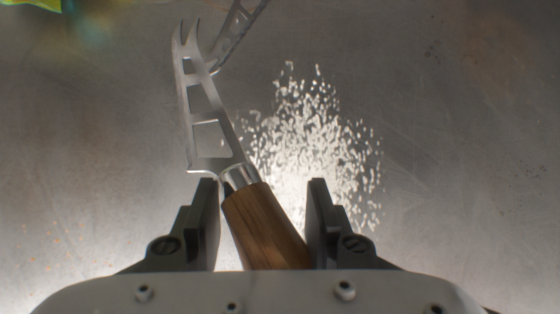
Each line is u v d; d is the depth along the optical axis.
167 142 0.285
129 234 0.269
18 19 0.272
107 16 0.287
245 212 0.148
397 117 0.335
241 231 0.147
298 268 0.137
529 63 0.380
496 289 0.334
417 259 0.320
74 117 0.272
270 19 0.319
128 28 0.290
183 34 0.299
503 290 0.335
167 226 0.276
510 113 0.365
